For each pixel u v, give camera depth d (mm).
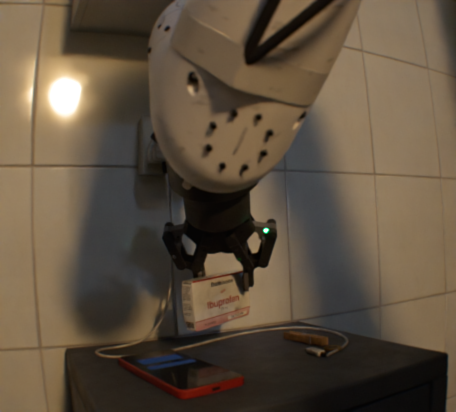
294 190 788
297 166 794
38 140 610
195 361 495
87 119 643
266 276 754
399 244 890
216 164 286
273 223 551
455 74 1022
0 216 581
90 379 455
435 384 471
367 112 876
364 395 424
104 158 651
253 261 575
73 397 559
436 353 486
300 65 257
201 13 253
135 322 655
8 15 594
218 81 260
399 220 894
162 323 673
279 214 772
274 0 221
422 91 957
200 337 668
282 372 472
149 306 666
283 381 440
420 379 460
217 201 466
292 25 225
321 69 270
